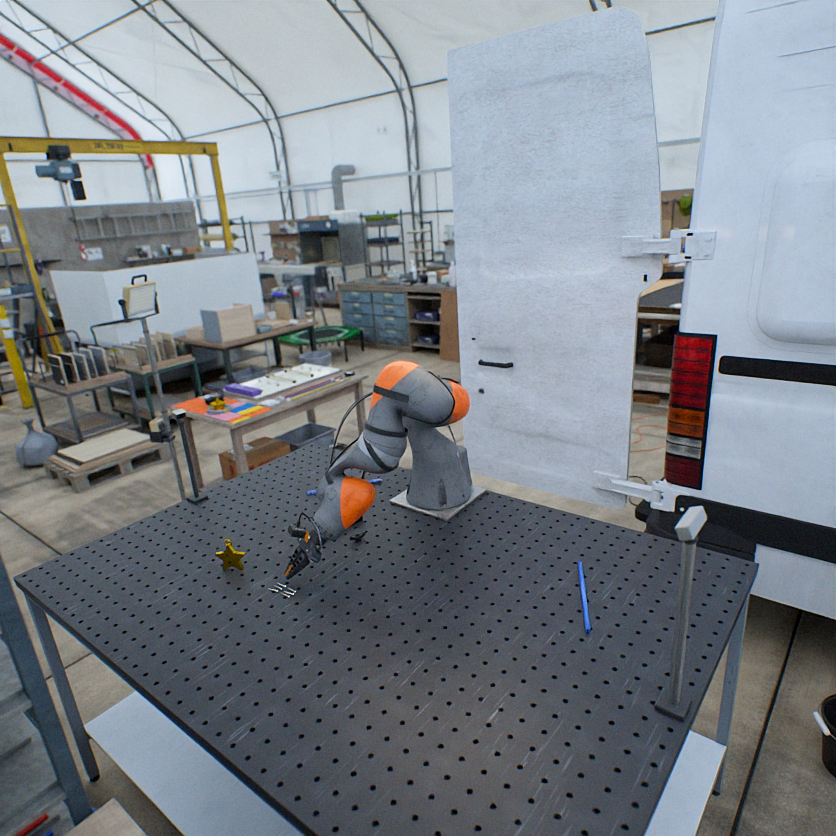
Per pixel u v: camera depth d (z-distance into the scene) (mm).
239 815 1828
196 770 1988
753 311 2091
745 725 2268
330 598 1716
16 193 14354
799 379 2063
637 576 1711
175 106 14440
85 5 11719
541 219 2534
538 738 1226
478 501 2202
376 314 8451
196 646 1564
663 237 8661
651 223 2265
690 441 2361
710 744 1942
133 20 11731
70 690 2109
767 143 1971
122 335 6359
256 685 1419
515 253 2660
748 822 1926
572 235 2472
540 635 1511
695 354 2247
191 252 12041
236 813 1834
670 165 8661
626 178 2268
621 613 1567
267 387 4213
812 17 1846
